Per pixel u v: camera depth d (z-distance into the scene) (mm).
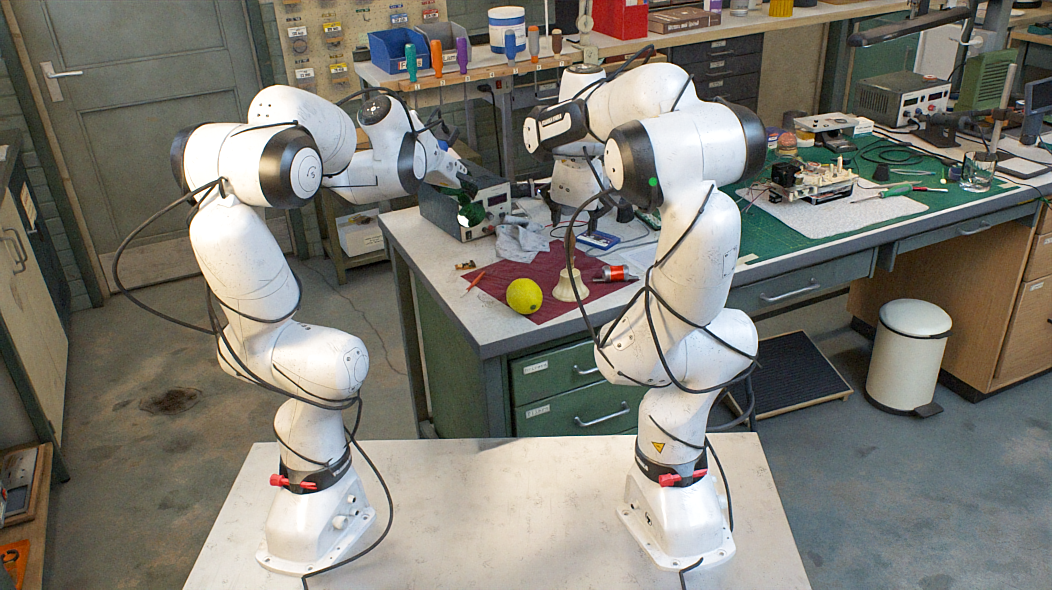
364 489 1494
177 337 3375
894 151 2481
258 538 1399
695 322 1130
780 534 1350
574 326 1716
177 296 3694
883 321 2620
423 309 2270
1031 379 2830
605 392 1880
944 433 2612
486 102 4012
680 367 1211
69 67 3271
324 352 1216
